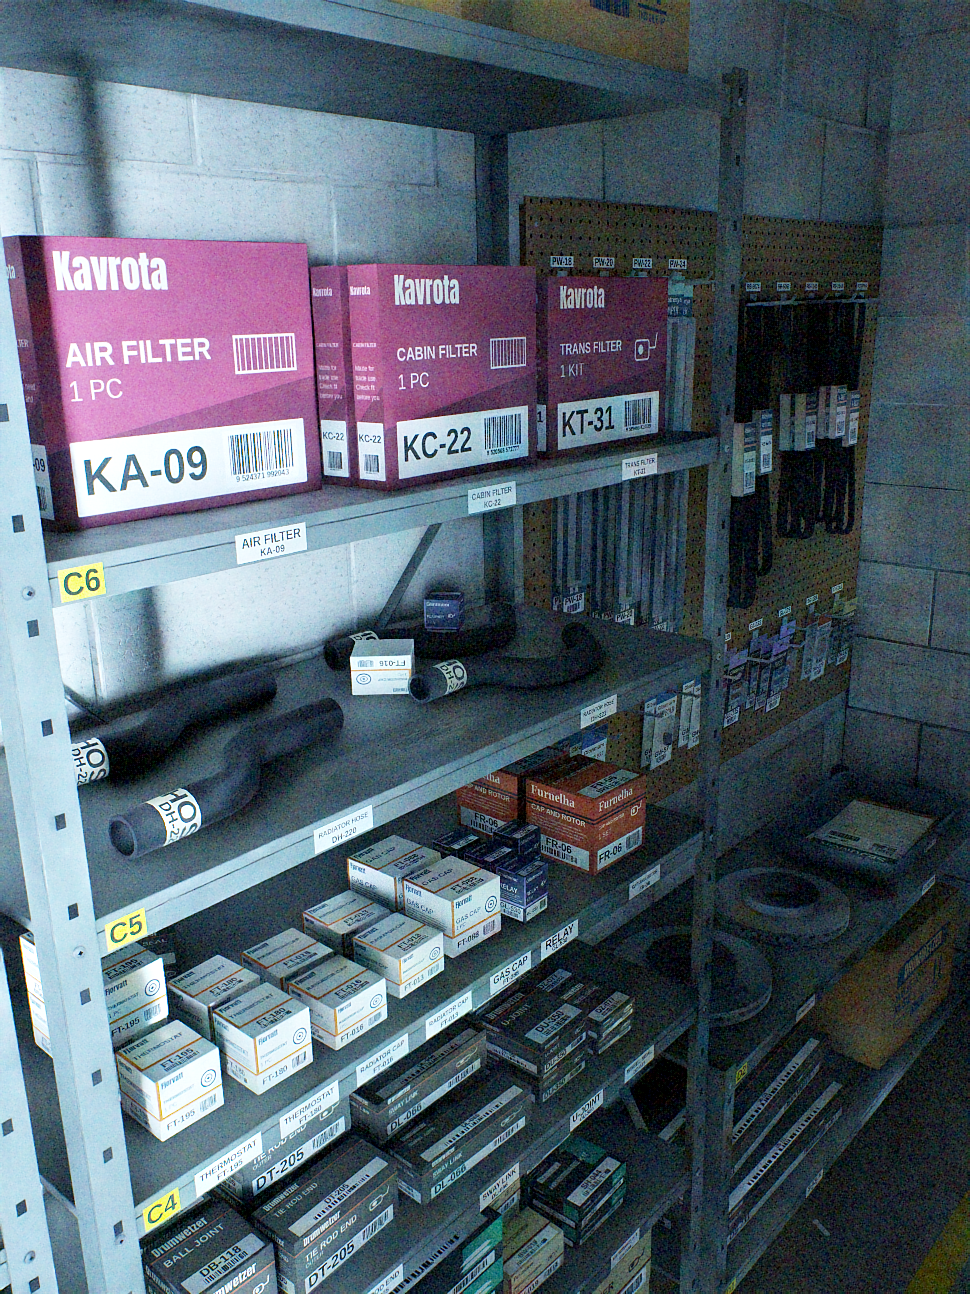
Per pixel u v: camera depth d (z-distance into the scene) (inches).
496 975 52.34
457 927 52.90
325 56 43.85
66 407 35.92
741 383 85.78
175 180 51.36
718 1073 73.73
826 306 95.23
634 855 62.58
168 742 48.13
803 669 108.90
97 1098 36.58
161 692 55.80
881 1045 101.37
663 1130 86.90
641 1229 68.40
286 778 45.99
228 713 53.61
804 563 105.30
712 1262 78.01
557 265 71.12
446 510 44.34
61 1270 50.45
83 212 48.39
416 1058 57.29
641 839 63.30
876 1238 88.87
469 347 45.59
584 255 72.99
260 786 45.27
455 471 46.22
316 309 43.52
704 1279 78.89
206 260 38.67
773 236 90.59
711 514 61.66
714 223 83.80
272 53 43.13
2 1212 34.67
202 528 36.84
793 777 114.05
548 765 64.40
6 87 45.12
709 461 58.69
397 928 52.00
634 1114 75.97
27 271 34.24
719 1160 75.42
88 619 52.11
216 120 52.40
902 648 115.45
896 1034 103.76
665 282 55.91
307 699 55.29
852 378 100.94
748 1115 88.28
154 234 51.04
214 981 47.17
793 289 94.58
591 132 72.78
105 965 43.85
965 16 98.49
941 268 104.53
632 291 53.91
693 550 89.76
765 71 87.09
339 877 60.93
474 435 46.74
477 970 52.08
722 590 61.84
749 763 105.97
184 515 39.30
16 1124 34.50
